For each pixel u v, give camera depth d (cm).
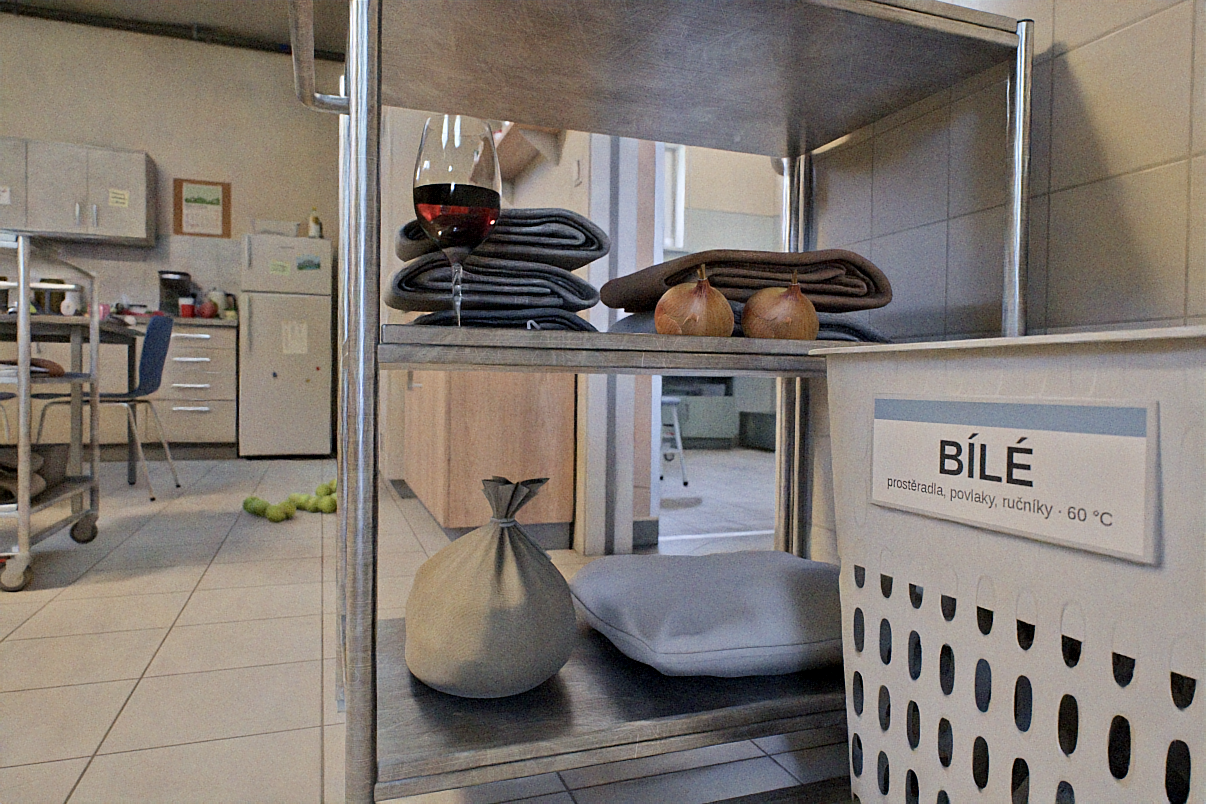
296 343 501.9
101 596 186.5
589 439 235.4
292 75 555.8
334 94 565.9
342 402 103.3
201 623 167.0
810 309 81.7
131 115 522.1
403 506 325.9
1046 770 45.8
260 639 157.3
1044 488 44.4
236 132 544.3
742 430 653.1
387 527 278.9
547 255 85.7
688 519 304.1
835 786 81.0
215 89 539.1
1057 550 44.4
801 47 85.6
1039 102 88.0
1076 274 83.6
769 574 93.0
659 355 71.0
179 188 532.6
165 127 529.2
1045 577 45.2
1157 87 75.6
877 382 57.6
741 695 82.4
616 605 92.0
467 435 233.6
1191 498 37.5
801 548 130.4
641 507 255.5
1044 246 87.3
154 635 158.9
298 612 175.9
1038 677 46.0
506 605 77.0
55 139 507.6
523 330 66.6
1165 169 74.8
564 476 244.5
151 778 102.3
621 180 237.0
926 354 53.0
